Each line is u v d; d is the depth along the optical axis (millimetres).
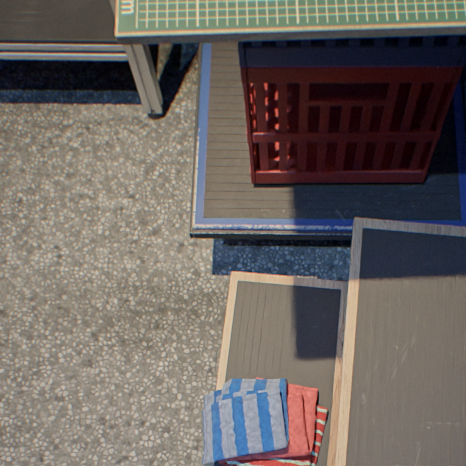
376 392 882
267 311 1151
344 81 979
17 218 1441
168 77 1545
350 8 593
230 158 1268
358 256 939
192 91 1535
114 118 1513
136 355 1358
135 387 1340
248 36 590
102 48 1305
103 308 1386
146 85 1417
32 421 1319
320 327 1144
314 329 1142
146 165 1480
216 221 1234
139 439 1311
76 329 1373
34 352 1358
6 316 1379
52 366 1350
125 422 1320
